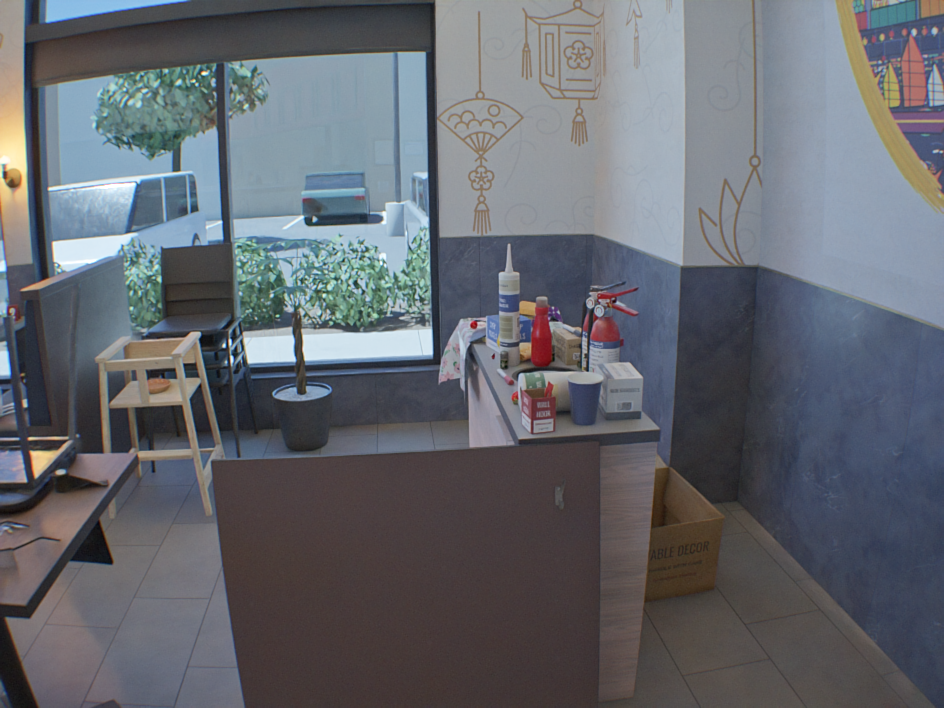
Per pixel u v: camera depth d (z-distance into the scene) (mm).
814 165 2436
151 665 2074
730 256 2906
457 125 3901
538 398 1713
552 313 2719
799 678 1983
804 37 2376
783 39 2525
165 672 2048
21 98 3515
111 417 3546
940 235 1796
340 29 3731
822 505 2473
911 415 1961
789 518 2716
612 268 3800
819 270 2469
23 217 3693
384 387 4213
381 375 4193
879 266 2107
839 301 2335
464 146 3935
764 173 2815
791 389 2693
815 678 1972
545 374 1863
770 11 2585
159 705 1893
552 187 4051
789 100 2551
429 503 1676
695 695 1964
